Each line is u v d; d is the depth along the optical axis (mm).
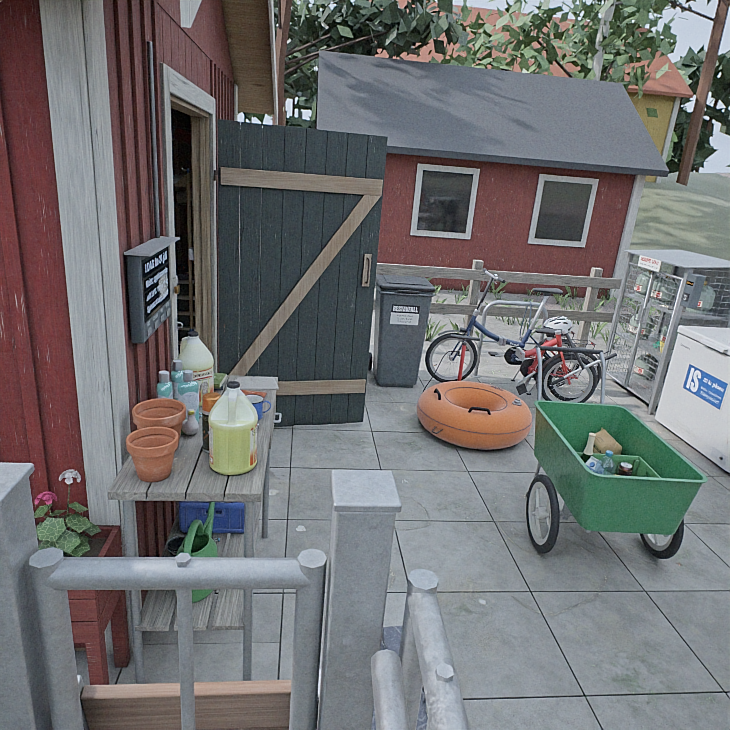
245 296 3660
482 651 2290
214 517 2338
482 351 6269
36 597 570
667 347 4670
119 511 1913
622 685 2187
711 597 2710
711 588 2773
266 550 2776
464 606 2522
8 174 1541
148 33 2037
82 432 1801
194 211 3447
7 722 599
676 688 2194
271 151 3404
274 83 4211
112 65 1683
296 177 3475
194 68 2862
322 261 3697
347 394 4102
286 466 3558
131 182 1869
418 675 611
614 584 2742
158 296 2114
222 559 597
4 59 1462
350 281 3816
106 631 2072
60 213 1576
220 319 3667
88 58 1462
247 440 1770
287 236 3602
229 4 3614
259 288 3667
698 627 2514
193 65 2835
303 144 3439
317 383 3986
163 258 2164
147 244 2027
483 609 2513
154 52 2101
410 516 3148
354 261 3776
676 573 2861
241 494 1703
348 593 585
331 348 3945
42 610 574
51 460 1851
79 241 1606
